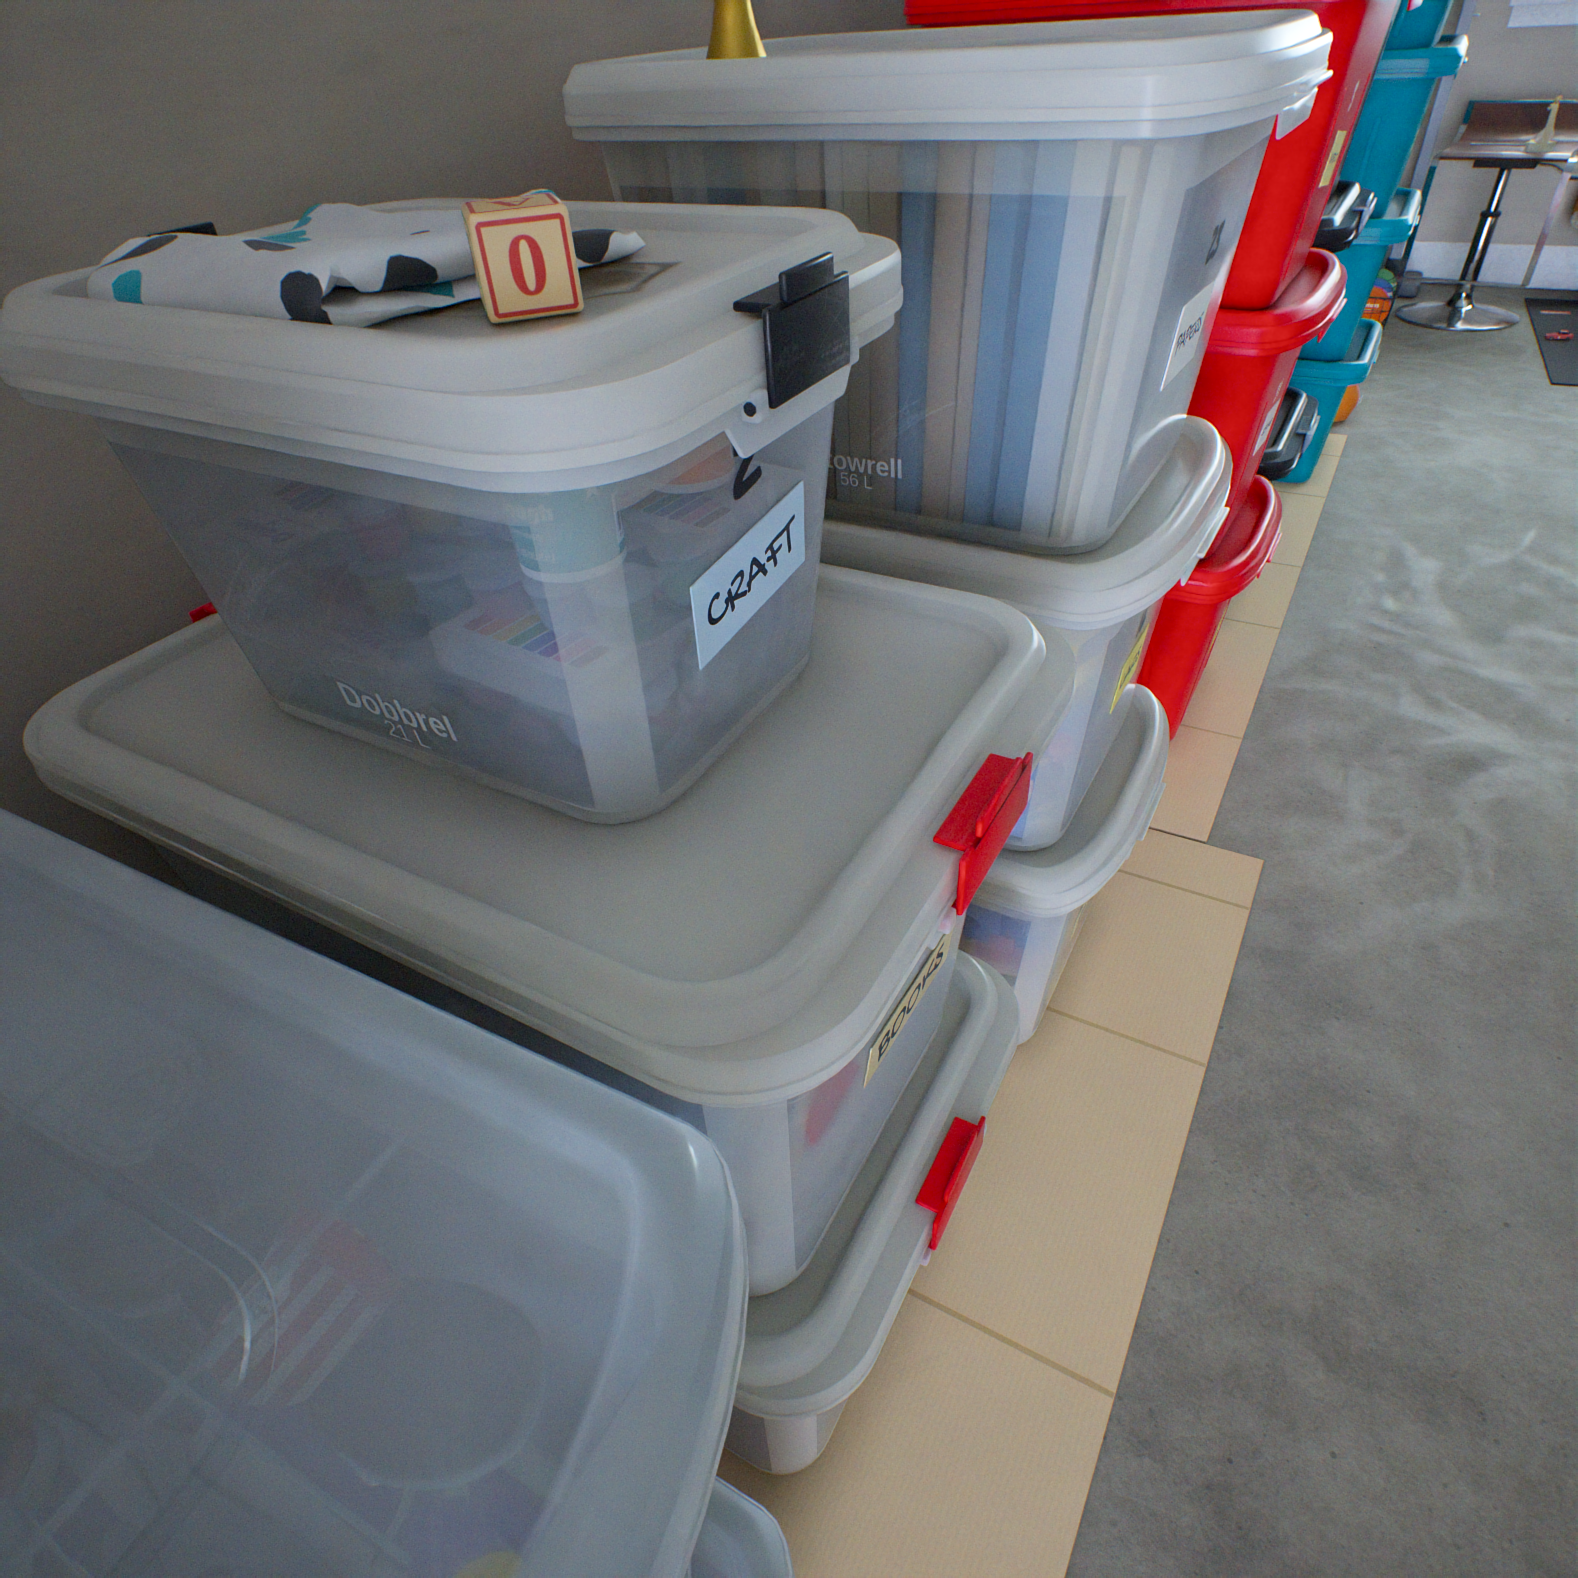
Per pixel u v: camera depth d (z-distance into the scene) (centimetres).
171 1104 43.4
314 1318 34.1
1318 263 145.9
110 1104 41.1
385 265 41.3
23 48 64.1
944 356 79.7
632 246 50.2
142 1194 50.5
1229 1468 89.6
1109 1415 93.4
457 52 91.3
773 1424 83.6
